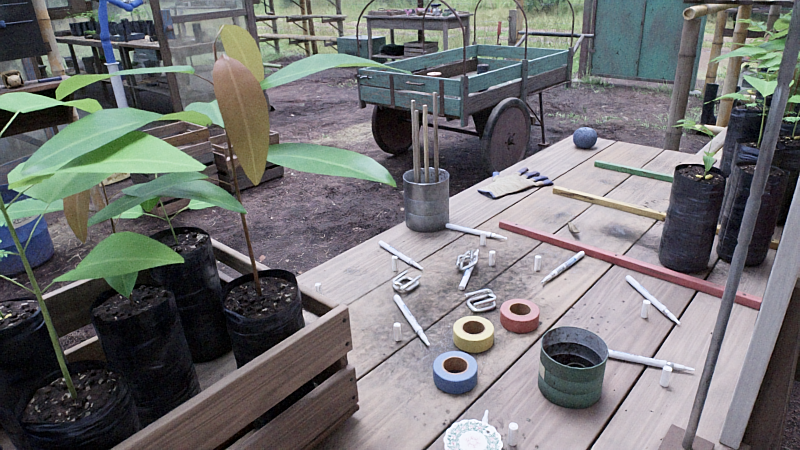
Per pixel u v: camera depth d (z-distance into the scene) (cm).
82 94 748.6
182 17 478.3
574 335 71.0
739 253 47.8
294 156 47.2
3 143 427.6
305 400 58.6
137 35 610.6
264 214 323.0
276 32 1020.2
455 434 62.3
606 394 68.4
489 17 1585.3
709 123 430.5
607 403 66.9
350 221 308.3
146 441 43.5
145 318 54.8
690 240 90.7
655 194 126.7
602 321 82.6
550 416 65.5
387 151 407.3
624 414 65.1
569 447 61.0
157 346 56.8
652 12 571.9
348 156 47.0
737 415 57.5
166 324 56.9
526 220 117.1
